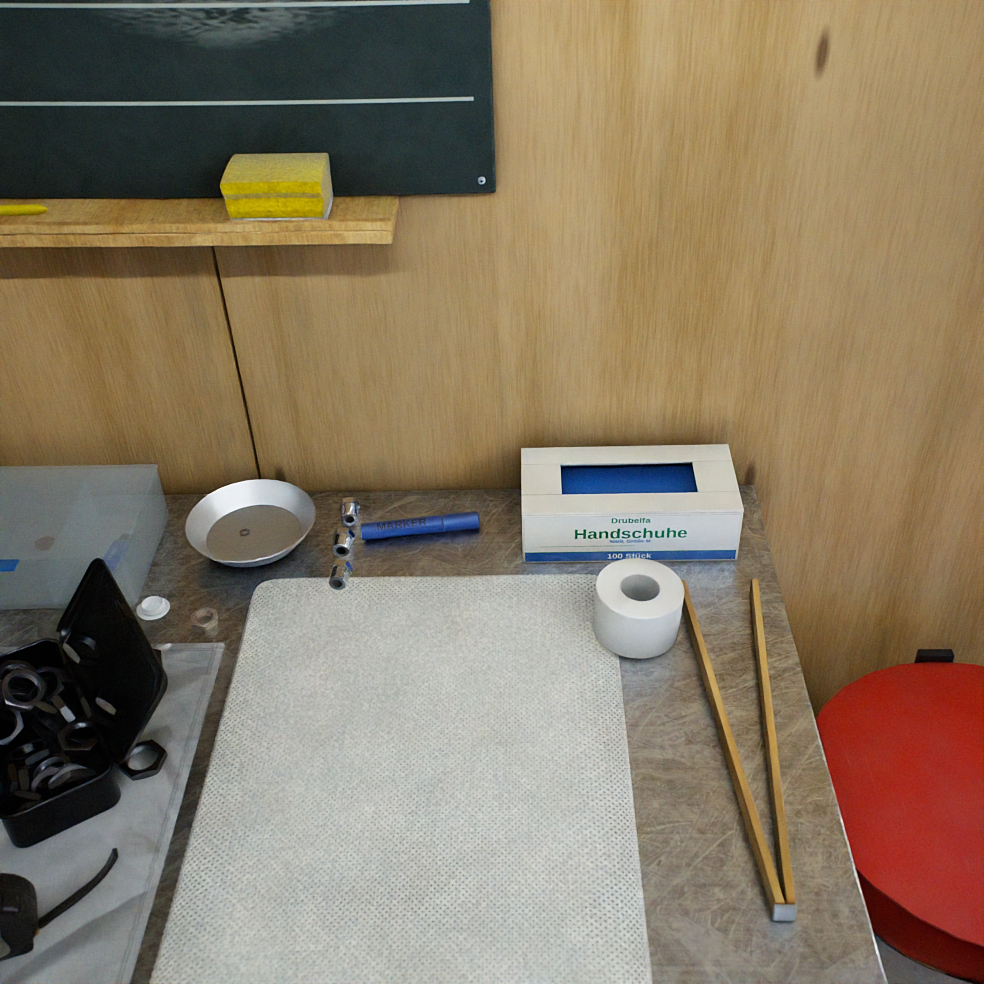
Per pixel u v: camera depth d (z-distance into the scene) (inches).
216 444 54.95
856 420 53.48
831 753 52.32
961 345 50.99
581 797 41.83
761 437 54.15
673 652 47.33
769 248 48.25
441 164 45.73
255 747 44.13
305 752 43.98
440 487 56.31
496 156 45.99
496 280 49.32
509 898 38.86
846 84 44.16
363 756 43.59
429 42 42.93
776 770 41.62
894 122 45.02
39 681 44.60
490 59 43.27
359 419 53.90
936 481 55.58
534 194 46.93
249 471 55.91
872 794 50.24
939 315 50.09
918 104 44.61
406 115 44.58
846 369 51.80
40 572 52.25
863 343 50.97
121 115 44.88
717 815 41.27
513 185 46.71
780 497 56.33
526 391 52.77
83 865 40.69
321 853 40.45
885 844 48.54
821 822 40.95
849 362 51.57
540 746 43.75
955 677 55.40
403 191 46.45
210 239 44.77
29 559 48.76
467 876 39.58
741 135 45.36
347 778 42.88
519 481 55.99
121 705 42.61
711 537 50.63
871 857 48.38
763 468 55.26
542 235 48.02
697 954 37.35
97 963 37.91
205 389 53.04
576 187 46.72
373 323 50.72
